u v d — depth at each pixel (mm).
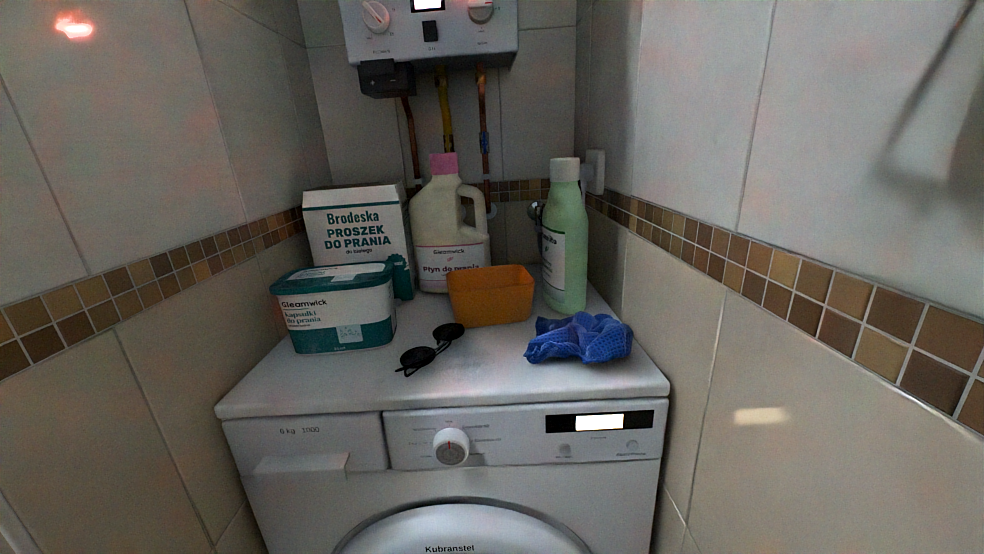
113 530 360
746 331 333
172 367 438
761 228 307
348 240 709
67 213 338
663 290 488
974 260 174
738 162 330
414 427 478
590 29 723
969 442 180
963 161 176
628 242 598
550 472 507
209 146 520
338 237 706
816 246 257
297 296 537
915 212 197
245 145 600
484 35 637
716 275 372
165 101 452
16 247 300
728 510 377
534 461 495
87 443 342
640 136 528
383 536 507
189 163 483
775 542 314
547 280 667
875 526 229
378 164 925
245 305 576
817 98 249
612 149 644
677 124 427
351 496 525
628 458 493
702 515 426
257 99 641
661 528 541
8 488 286
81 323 344
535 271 872
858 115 223
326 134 903
